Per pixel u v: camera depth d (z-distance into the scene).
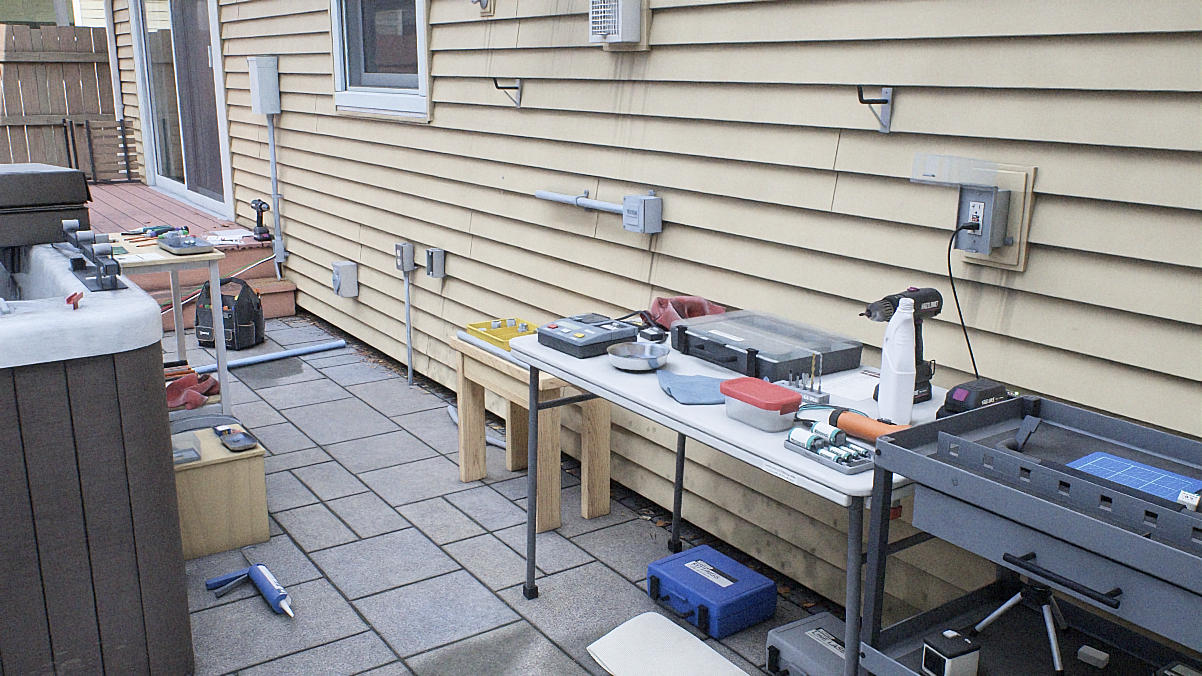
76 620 2.258
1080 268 2.050
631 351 2.518
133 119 9.304
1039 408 1.919
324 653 2.605
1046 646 1.857
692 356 2.555
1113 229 1.981
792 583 2.978
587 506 3.378
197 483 3.058
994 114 2.155
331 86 5.213
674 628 2.626
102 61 10.410
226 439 3.201
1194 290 1.874
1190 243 1.865
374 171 4.916
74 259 2.604
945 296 2.322
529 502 2.799
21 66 10.059
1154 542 1.330
